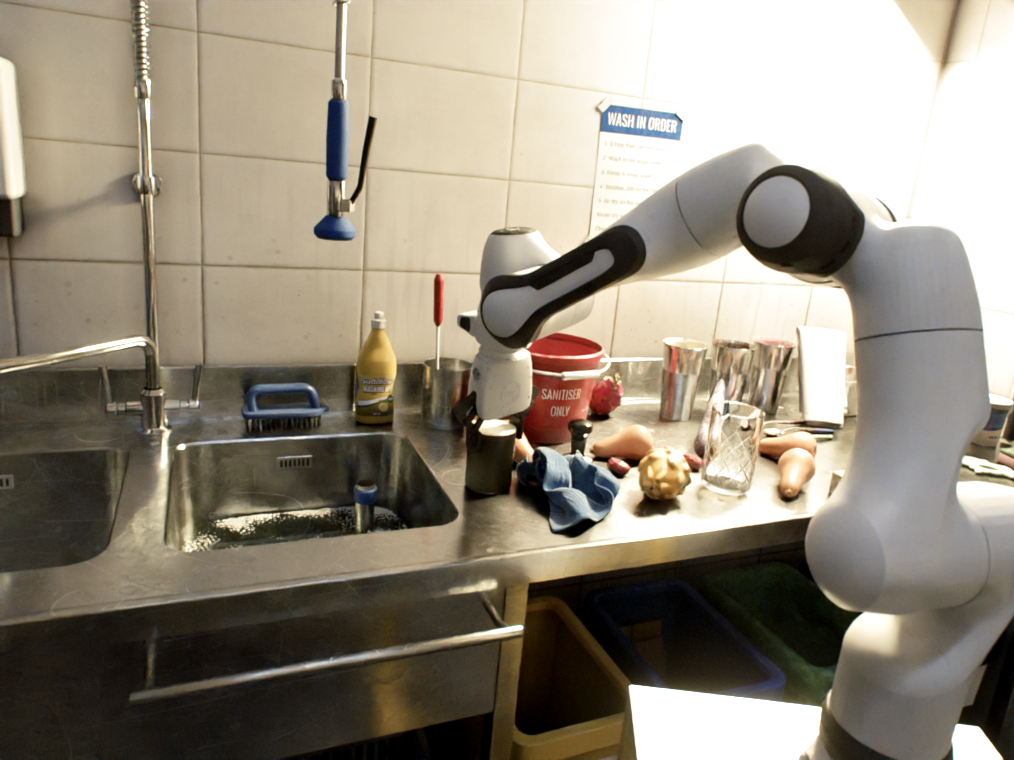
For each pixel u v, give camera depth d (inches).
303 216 54.83
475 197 59.68
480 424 45.40
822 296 77.56
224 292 54.10
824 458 59.74
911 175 77.87
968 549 24.17
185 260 52.47
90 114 47.84
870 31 70.62
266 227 54.02
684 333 71.73
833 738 27.94
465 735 57.37
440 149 57.49
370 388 56.83
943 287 25.25
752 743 34.19
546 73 59.16
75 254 49.67
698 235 32.55
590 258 34.29
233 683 32.76
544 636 65.08
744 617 64.04
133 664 34.06
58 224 48.81
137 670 34.22
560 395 55.63
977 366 25.17
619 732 50.42
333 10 51.80
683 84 64.27
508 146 59.59
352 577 36.20
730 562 83.15
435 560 38.76
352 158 55.08
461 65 56.35
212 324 54.38
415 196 57.73
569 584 74.72
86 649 33.02
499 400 44.84
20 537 47.92
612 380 62.94
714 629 64.59
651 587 67.72
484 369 43.72
